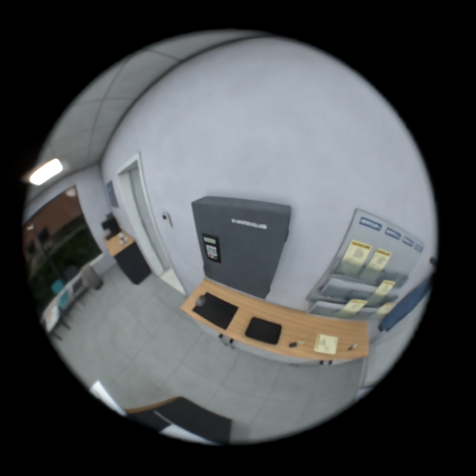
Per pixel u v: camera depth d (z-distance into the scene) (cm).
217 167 52.2
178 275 149.6
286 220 38.0
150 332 121.6
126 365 60.9
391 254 24.0
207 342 122.0
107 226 173.4
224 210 47.6
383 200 21.3
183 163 58.7
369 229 29.9
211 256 66.0
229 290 102.4
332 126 20.9
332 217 39.4
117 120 51.4
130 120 52.7
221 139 43.6
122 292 172.8
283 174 41.4
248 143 40.3
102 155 115.7
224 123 38.5
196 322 100.0
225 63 15.3
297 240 52.9
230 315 81.7
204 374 81.9
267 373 80.0
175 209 82.0
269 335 65.3
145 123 50.9
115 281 192.4
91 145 60.2
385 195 19.7
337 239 42.0
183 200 73.6
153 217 103.1
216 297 96.0
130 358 74.1
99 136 56.2
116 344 82.9
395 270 22.9
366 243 32.9
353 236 36.0
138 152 69.5
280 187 44.8
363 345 28.5
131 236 188.9
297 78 13.0
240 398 52.3
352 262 40.0
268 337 64.1
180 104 37.1
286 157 37.2
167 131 50.1
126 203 133.0
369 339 49.5
